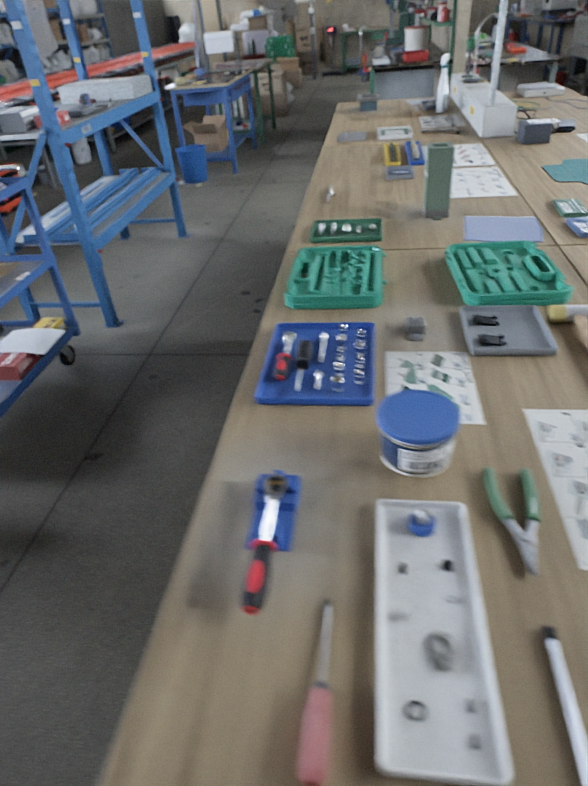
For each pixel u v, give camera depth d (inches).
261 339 43.19
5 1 82.53
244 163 226.09
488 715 19.63
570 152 81.93
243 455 32.18
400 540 26.19
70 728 50.20
